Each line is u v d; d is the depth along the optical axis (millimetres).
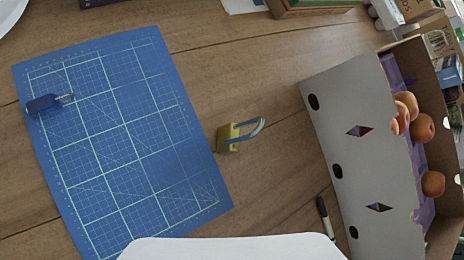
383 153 327
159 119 340
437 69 547
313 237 84
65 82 303
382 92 301
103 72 323
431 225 468
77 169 292
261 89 415
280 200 391
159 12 372
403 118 362
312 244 79
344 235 437
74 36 319
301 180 414
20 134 275
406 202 304
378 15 611
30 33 297
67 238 274
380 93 305
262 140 397
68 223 276
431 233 444
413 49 445
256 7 445
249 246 85
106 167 305
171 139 341
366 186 372
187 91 365
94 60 322
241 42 418
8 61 281
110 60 329
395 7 610
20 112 279
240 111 392
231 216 356
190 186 339
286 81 440
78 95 307
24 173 270
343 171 411
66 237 274
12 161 267
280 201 391
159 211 318
